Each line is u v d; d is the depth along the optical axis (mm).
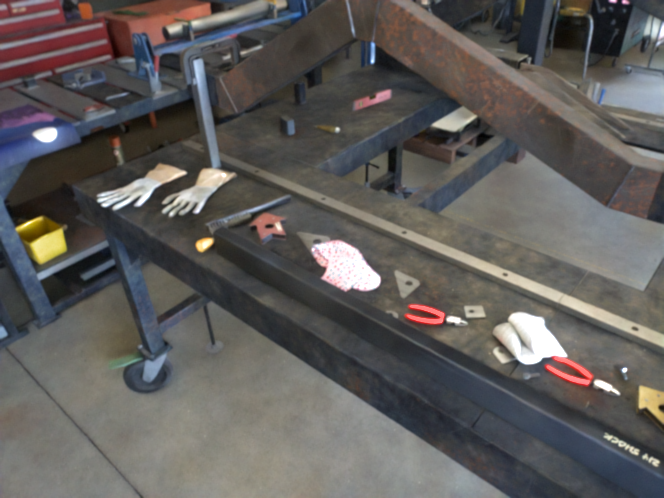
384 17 1164
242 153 1953
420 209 1599
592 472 897
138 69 2963
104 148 4385
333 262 1351
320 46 1322
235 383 2323
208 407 2223
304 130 2109
